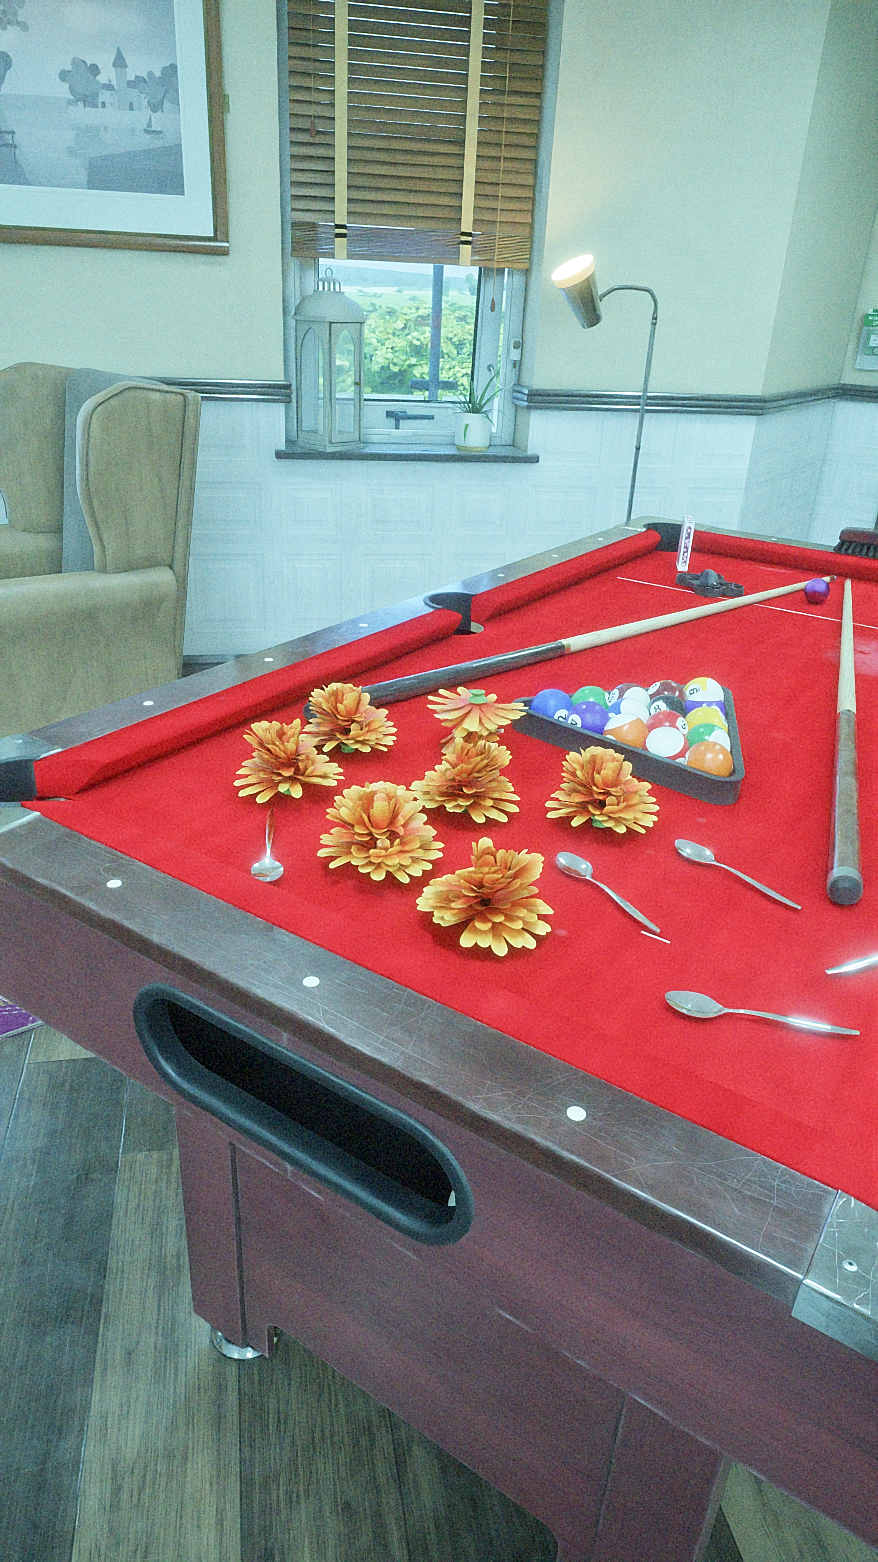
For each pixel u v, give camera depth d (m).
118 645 2.338
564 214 2.789
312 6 2.517
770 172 2.840
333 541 3.075
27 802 0.878
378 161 2.699
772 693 1.322
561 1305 0.592
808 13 2.682
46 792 0.968
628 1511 0.879
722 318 2.994
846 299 3.613
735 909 0.841
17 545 2.629
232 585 3.078
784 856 0.927
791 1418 0.518
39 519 2.650
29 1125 1.582
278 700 1.178
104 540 2.213
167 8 2.419
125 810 0.952
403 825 0.868
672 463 3.164
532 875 0.761
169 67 2.470
